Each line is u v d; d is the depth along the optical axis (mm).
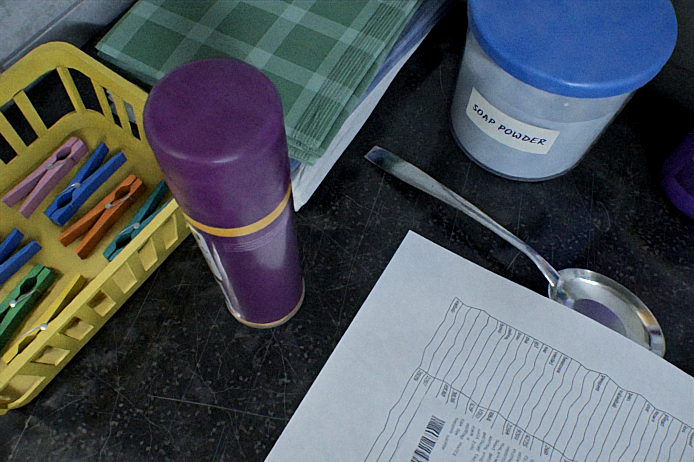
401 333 393
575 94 345
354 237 426
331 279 410
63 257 409
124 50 411
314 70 405
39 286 388
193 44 413
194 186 225
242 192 232
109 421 363
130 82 423
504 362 383
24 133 461
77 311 325
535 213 438
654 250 427
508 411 370
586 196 446
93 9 503
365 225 430
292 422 365
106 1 510
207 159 211
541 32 355
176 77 228
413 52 509
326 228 428
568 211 440
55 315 382
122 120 431
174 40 415
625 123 479
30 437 358
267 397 372
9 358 364
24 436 358
